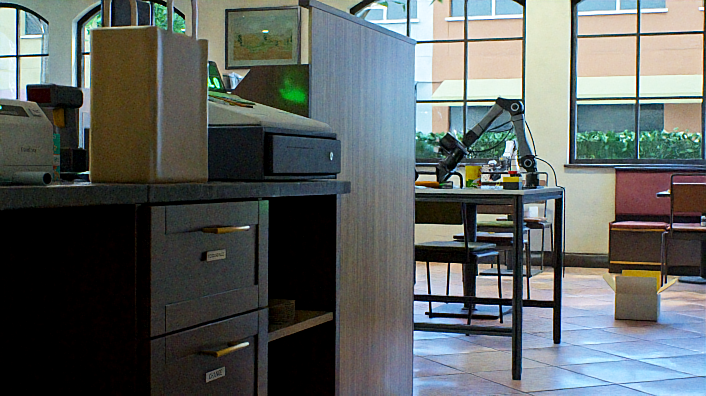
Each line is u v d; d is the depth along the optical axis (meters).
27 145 1.579
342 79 2.846
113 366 1.685
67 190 1.470
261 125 2.127
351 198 2.925
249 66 11.154
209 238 1.862
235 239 1.956
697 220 9.660
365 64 3.013
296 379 2.523
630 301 6.499
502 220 9.648
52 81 12.018
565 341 5.668
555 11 10.087
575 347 5.479
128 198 1.614
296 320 2.341
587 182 10.017
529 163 4.984
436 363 4.992
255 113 2.171
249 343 2.017
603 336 5.851
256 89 2.680
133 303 1.670
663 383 4.563
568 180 10.077
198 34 11.380
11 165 1.543
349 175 2.907
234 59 11.227
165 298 1.725
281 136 2.160
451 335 5.843
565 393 4.342
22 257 1.739
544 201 9.939
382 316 3.187
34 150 1.597
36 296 1.731
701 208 8.120
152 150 1.733
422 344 5.533
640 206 9.761
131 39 1.739
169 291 1.736
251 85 2.684
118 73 1.747
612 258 9.474
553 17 10.095
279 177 2.190
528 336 5.830
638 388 4.453
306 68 2.632
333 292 2.486
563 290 8.096
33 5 12.085
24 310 1.740
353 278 2.949
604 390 4.408
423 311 6.827
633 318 6.496
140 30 1.732
